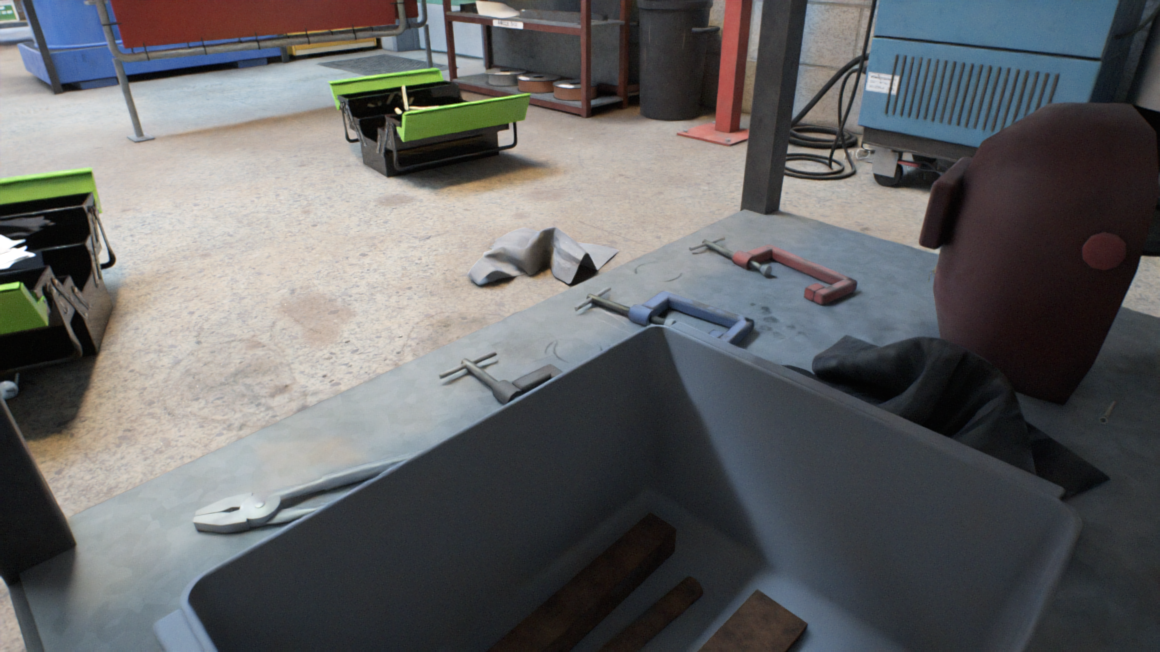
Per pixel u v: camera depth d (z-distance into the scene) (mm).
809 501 448
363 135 2213
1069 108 624
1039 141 614
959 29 1704
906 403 575
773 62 1027
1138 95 1595
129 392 1112
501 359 748
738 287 900
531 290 1432
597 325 813
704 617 456
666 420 521
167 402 1088
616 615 458
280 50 4154
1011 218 625
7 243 1247
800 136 2427
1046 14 1564
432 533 395
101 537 523
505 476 426
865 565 432
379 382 710
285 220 1800
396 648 403
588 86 2752
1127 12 1555
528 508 454
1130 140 567
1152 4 1837
